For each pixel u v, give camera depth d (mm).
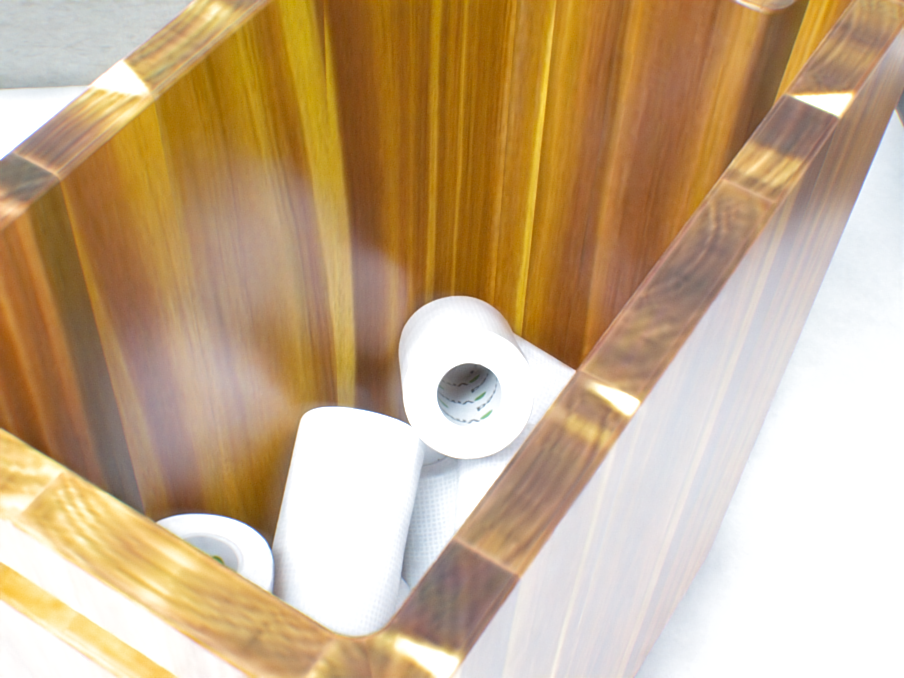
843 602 654
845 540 674
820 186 403
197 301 427
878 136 471
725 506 623
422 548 570
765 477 694
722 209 352
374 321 542
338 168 469
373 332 545
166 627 278
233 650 273
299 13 411
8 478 295
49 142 356
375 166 491
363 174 485
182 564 284
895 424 717
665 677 627
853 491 691
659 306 331
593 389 316
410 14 468
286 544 488
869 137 450
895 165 834
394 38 465
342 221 486
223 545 454
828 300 767
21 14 817
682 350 328
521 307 633
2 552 305
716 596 653
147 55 378
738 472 601
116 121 362
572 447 306
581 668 443
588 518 323
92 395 400
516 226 604
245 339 462
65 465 403
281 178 440
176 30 385
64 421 393
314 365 513
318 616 473
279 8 401
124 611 286
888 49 394
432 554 571
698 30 496
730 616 647
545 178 578
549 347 639
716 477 531
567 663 409
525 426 539
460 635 277
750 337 425
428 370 496
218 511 495
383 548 489
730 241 345
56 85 856
